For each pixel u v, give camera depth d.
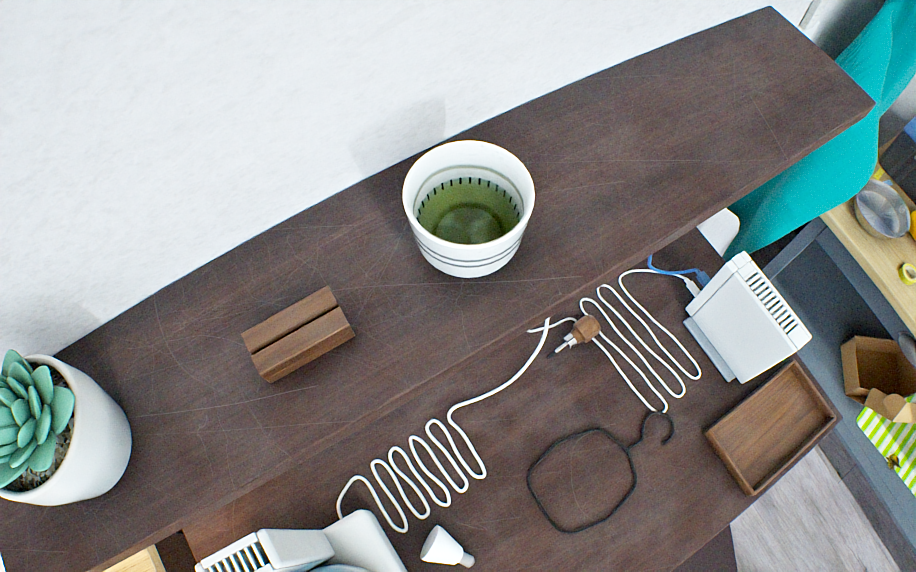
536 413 0.786
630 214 0.372
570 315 0.847
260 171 0.319
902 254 1.015
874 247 1.020
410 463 0.752
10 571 0.266
